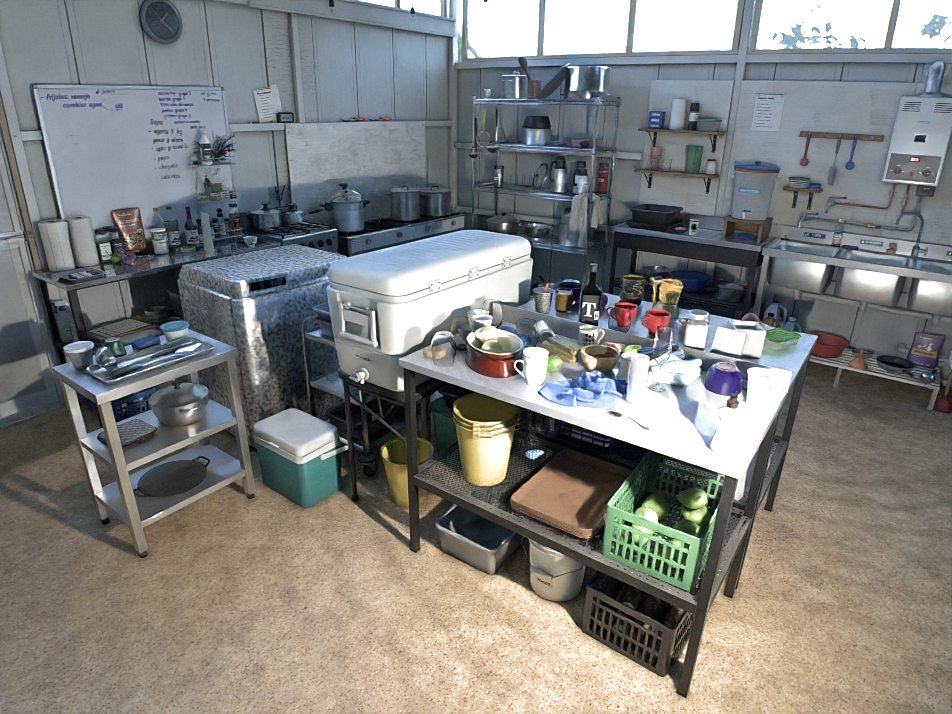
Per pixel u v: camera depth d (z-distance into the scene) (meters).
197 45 3.855
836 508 2.868
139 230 3.715
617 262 5.502
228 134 4.118
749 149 4.502
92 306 3.726
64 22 3.224
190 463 2.849
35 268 3.372
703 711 1.873
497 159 5.772
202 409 2.654
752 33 4.264
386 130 5.304
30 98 3.188
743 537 2.100
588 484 2.311
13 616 2.162
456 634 2.156
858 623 2.202
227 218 4.213
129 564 2.445
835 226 4.315
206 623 2.173
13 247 3.295
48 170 3.347
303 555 2.527
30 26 3.101
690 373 2.032
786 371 2.000
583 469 2.408
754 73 4.377
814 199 4.344
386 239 4.866
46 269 3.395
